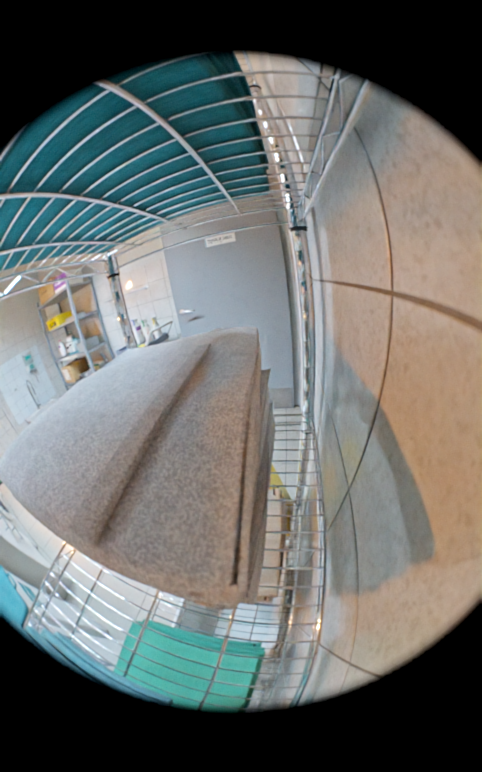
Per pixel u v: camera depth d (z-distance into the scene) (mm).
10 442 1561
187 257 1441
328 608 122
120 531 61
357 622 53
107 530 60
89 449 107
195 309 1655
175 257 1454
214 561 52
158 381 200
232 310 1602
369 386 146
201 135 63
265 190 174
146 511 71
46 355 2338
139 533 61
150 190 129
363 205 86
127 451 95
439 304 53
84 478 86
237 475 85
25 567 295
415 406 79
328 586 157
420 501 60
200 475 87
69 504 69
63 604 292
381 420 122
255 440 146
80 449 107
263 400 248
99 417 143
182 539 59
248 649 150
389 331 105
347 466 198
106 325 2139
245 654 126
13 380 1724
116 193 111
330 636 72
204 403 138
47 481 81
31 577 286
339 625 74
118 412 150
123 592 587
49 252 155
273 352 1709
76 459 100
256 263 1379
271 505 442
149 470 92
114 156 58
